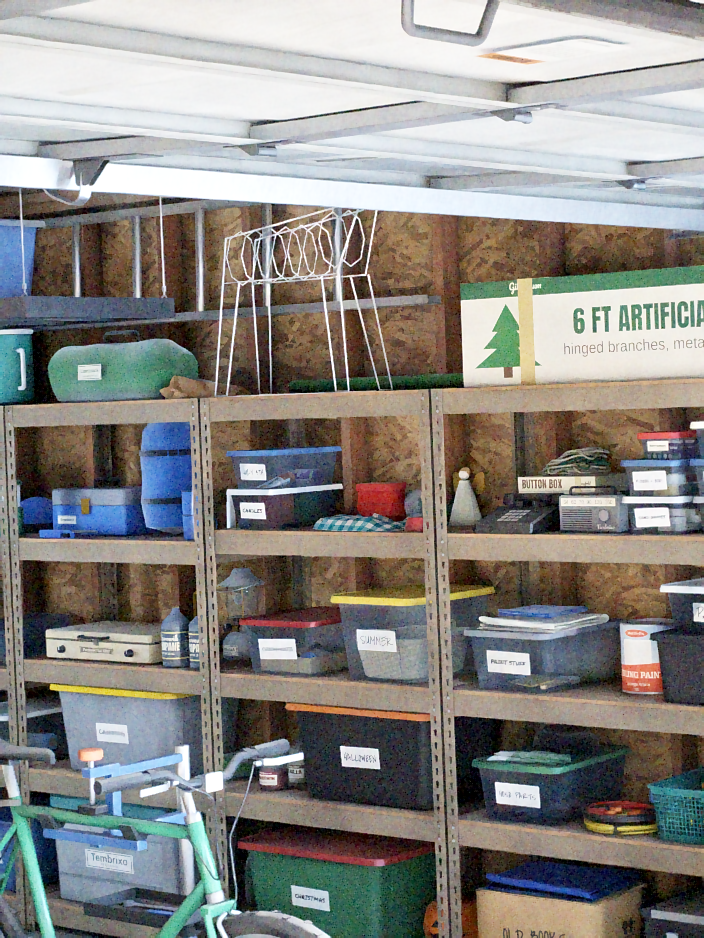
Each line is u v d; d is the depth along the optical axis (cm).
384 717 650.5
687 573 643.1
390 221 710.6
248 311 722.9
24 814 489.7
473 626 697.0
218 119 363.0
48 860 775.3
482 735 664.3
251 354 740.2
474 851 696.5
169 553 702.6
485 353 623.8
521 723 686.9
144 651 719.1
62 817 481.5
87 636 730.9
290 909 682.3
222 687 690.5
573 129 393.0
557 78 325.8
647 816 603.2
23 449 819.9
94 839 475.4
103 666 724.9
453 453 690.1
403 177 486.5
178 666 709.5
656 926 597.0
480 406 620.9
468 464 695.2
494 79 329.2
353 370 715.9
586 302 601.8
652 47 303.2
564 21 258.3
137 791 717.2
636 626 608.9
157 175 418.8
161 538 718.2
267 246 720.3
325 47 292.7
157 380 708.2
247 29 273.0
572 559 603.3
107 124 343.2
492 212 504.9
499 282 619.6
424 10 264.4
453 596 656.0
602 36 291.9
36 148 402.1
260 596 742.9
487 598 693.0
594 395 596.1
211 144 374.6
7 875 502.3
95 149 392.7
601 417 662.3
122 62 296.7
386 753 654.0
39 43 259.6
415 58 300.8
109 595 786.5
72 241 779.4
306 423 737.8
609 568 663.1
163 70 307.5
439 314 688.5
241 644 721.9
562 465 636.1
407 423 710.1
